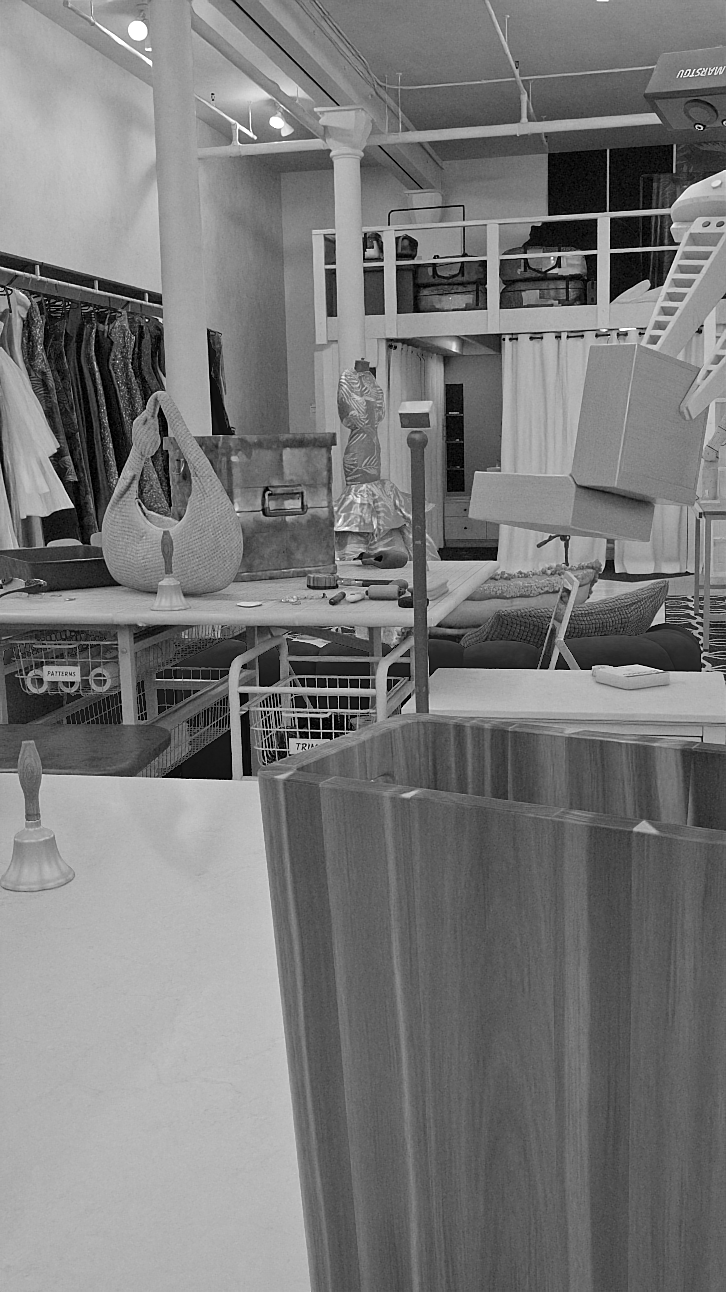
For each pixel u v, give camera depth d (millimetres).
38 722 2876
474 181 13988
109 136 9957
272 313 14190
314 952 639
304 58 8879
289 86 10856
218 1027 1073
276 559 3092
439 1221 630
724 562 11199
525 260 11173
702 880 523
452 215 14099
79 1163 876
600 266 10913
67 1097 965
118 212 10139
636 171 13580
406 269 11411
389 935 612
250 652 2643
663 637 3813
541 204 13877
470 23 9300
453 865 585
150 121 10750
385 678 2488
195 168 6780
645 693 2395
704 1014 534
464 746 737
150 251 10783
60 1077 995
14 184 8506
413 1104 625
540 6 8966
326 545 3157
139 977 1176
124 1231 800
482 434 14427
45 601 2782
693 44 9956
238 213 13011
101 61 9800
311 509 3121
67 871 1442
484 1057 597
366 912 617
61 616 2584
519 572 4163
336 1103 651
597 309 10978
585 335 11112
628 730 2256
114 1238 793
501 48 9930
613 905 546
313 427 14836
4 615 2612
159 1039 1054
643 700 2334
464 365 14342
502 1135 600
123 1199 833
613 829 539
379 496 9858
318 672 3864
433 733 747
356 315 10583
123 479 2858
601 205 13713
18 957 1229
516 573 4156
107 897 1384
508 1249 611
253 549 3058
